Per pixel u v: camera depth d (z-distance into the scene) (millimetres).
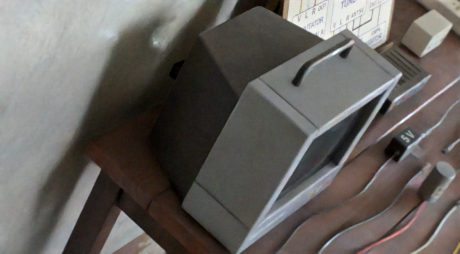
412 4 2580
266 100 1626
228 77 1686
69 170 1920
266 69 1738
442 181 2033
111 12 1630
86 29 1604
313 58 1675
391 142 2110
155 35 1815
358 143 2117
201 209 1772
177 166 1803
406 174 2108
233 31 1776
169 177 1826
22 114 1628
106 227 1953
